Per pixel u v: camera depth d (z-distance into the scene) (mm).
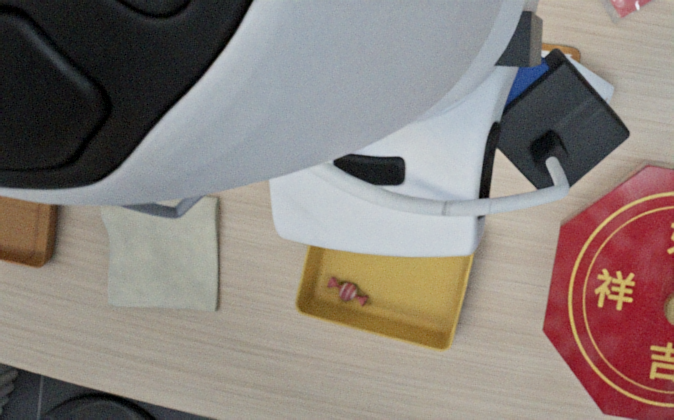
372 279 728
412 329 713
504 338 729
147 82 59
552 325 680
